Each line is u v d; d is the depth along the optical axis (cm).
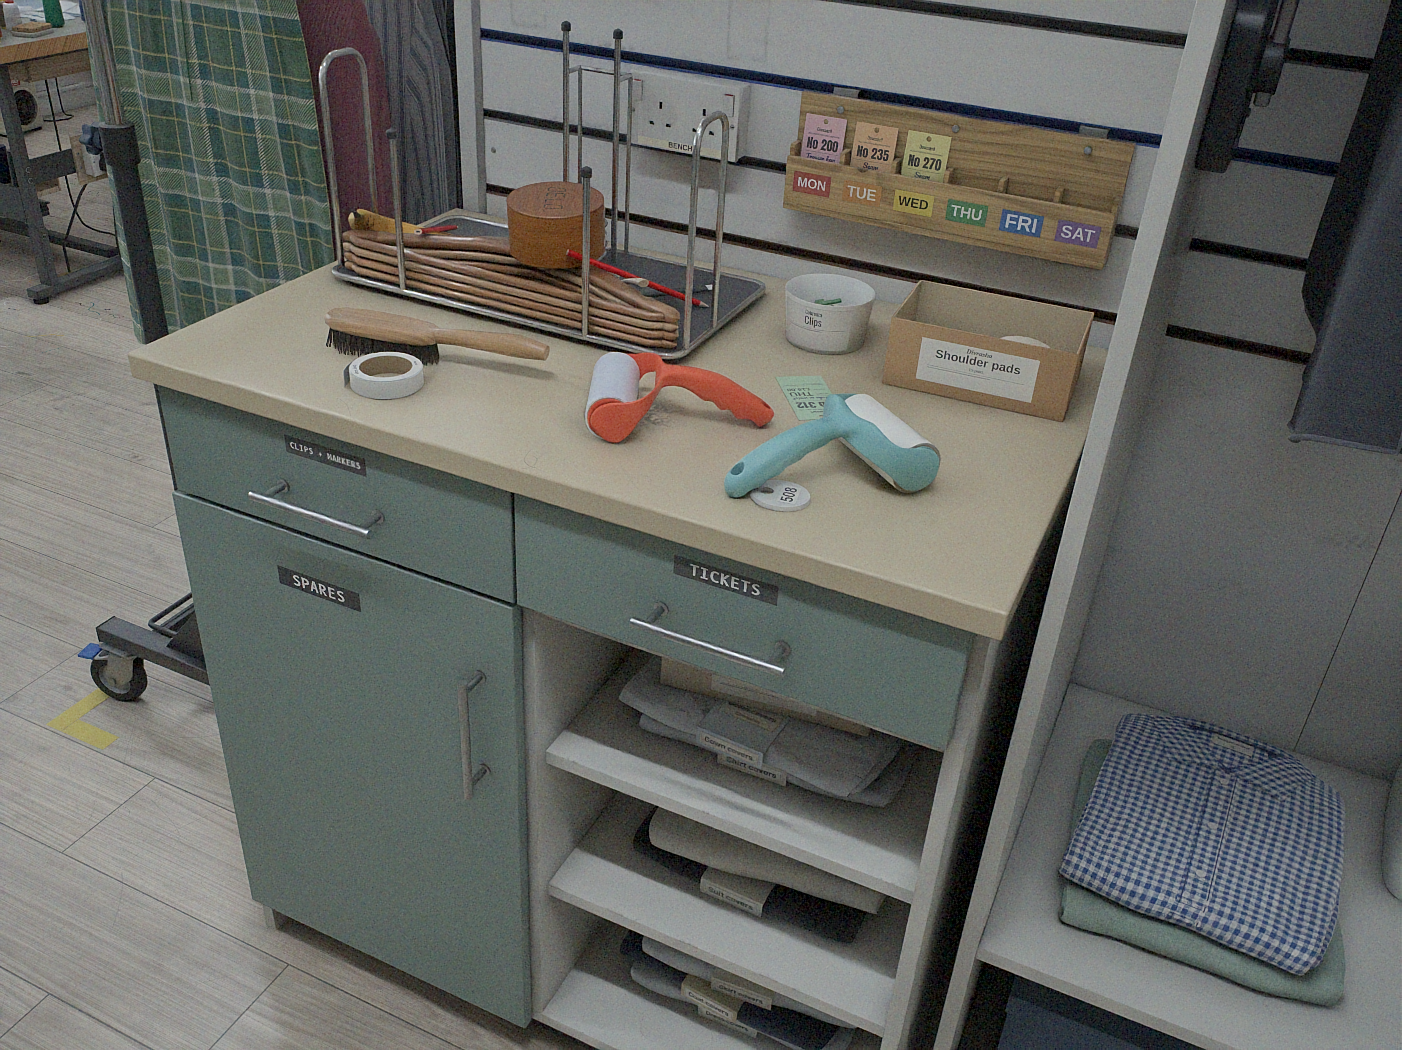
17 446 288.3
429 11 191.7
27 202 346.8
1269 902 123.9
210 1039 160.9
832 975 137.5
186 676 202.2
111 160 154.9
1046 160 134.8
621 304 131.4
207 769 202.5
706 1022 156.8
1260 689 154.2
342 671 138.0
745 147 149.8
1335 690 150.0
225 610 142.2
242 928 176.1
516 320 136.4
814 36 140.6
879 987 136.4
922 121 138.6
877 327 143.8
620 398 113.9
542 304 135.6
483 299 138.7
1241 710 156.7
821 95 142.1
